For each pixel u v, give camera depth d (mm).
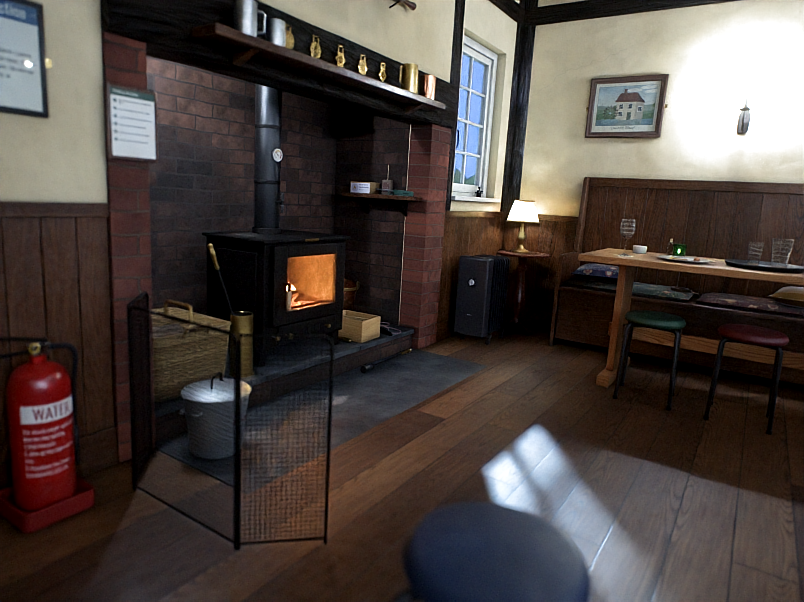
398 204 3495
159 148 2733
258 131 2812
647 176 3945
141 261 1923
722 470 2184
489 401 2789
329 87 2550
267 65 2225
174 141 2795
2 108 1521
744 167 3618
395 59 3003
